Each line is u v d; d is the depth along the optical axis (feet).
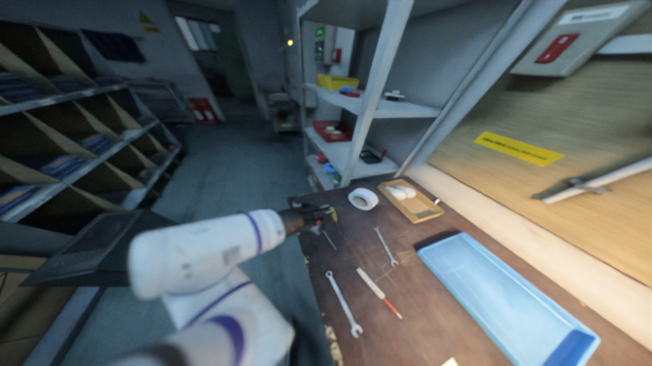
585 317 1.212
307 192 5.668
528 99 1.288
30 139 2.819
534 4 1.179
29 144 2.870
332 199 2.067
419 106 1.969
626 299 1.151
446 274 1.380
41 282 1.922
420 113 1.755
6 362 2.006
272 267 3.485
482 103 1.560
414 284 1.301
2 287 2.179
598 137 1.057
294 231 0.984
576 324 1.122
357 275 1.321
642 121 0.921
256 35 8.327
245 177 6.082
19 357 2.091
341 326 1.049
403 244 1.603
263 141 8.995
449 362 0.956
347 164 2.172
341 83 2.600
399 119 2.639
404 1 0.918
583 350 1.004
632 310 1.141
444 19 1.710
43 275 1.965
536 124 1.284
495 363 0.970
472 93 1.656
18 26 2.928
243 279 0.843
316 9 2.005
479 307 1.197
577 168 1.162
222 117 11.096
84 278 2.134
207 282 0.675
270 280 3.273
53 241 2.607
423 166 2.449
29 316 2.270
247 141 8.809
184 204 4.733
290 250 3.840
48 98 2.897
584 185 1.103
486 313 1.169
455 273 1.394
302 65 3.006
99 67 4.279
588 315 1.225
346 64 3.636
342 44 3.573
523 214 1.499
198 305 0.673
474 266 1.463
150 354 0.377
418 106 1.962
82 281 2.206
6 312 2.133
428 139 2.253
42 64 3.349
